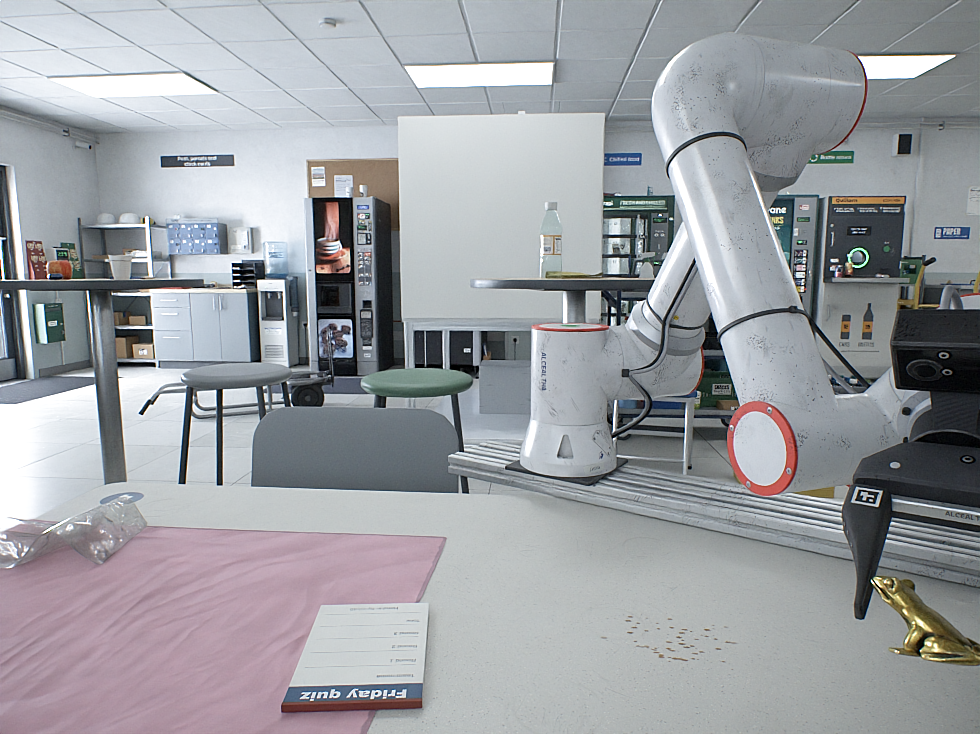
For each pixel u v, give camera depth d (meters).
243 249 7.380
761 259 0.569
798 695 0.498
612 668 0.534
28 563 0.724
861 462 0.434
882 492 0.408
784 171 0.731
